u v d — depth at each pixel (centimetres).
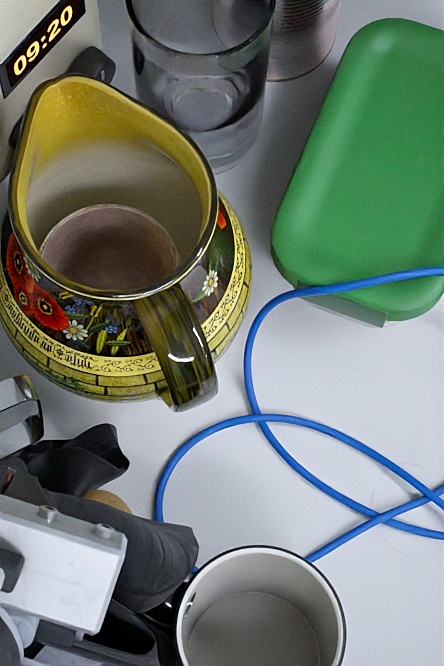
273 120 88.8
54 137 75.9
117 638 70.1
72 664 48.8
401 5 91.6
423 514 80.6
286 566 71.5
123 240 81.5
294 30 84.6
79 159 80.0
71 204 83.7
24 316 75.3
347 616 78.6
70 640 49.3
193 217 83.8
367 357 83.7
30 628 47.5
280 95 89.4
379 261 78.8
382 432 82.1
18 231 70.2
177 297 69.3
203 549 79.8
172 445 81.7
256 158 87.9
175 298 69.2
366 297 77.6
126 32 90.8
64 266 81.3
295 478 81.2
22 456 78.0
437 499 79.7
